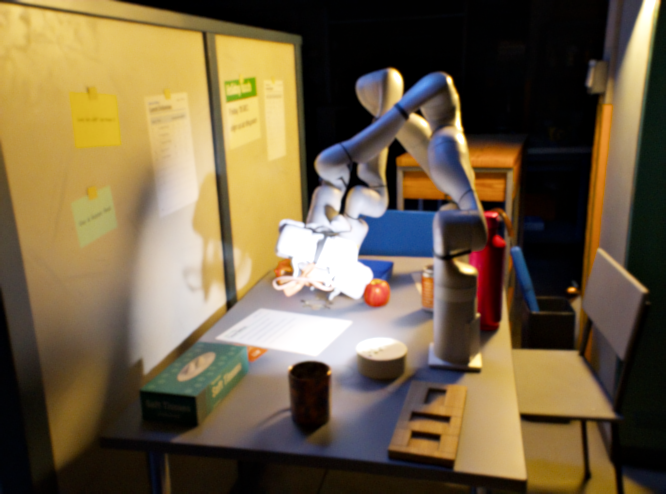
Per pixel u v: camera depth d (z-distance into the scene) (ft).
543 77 20.154
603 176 7.921
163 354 5.050
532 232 14.750
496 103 35.656
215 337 5.169
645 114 6.304
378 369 4.346
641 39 6.476
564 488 6.999
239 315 5.622
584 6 19.623
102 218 4.179
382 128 5.109
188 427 3.872
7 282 3.330
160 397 3.897
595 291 6.345
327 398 3.818
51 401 3.768
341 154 5.116
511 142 10.574
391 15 37.212
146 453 4.005
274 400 4.141
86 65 3.997
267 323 5.406
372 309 5.656
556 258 15.118
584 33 20.847
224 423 3.896
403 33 46.304
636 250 6.662
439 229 4.274
